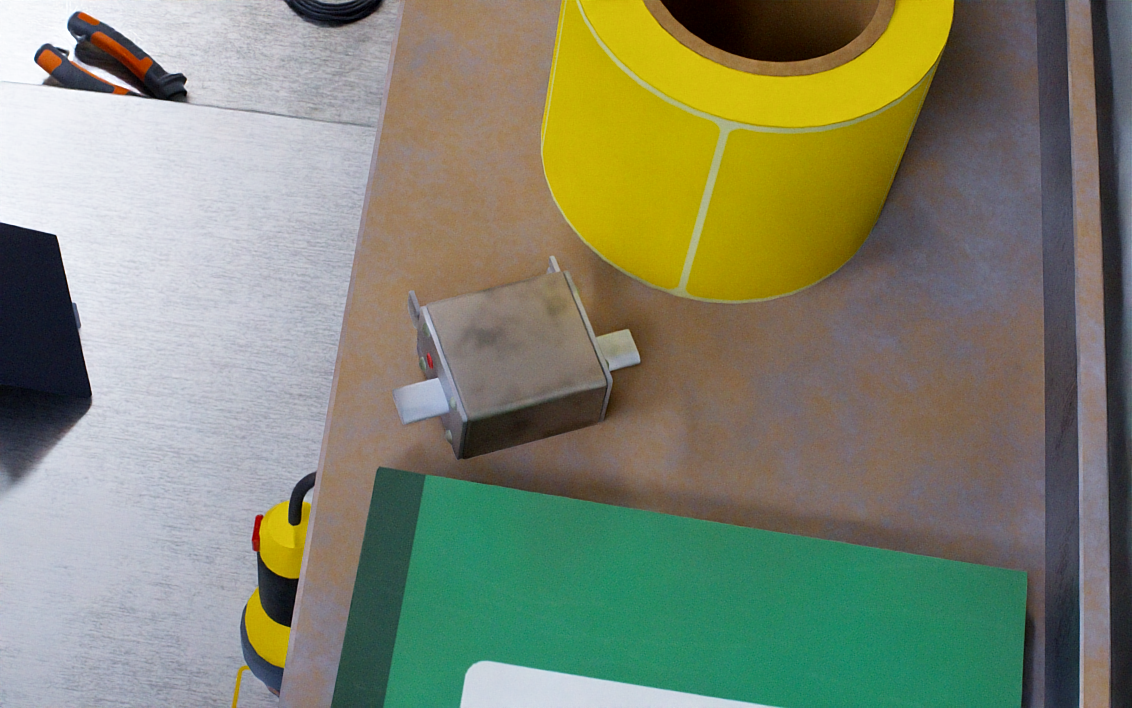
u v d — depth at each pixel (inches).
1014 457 29.56
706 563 27.79
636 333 29.97
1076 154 30.19
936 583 27.93
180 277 57.18
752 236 28.88
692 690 26.93
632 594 27.49
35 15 74.59
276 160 59.21
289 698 26.99
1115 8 33.26
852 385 29.88
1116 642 29.12
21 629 52.05
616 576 27.59
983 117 32.33
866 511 28.97
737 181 27.82
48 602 52.46
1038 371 30.26
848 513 28.93
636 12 27.45
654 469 28.99
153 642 52.22
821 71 27.25
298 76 74.25
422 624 27.04
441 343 28.31
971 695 27.22
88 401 55.19
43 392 55.19
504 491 28.02
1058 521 28.42
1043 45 32.64
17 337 54.24
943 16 27.90
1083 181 29.97
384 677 26.66
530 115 31.57
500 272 30.25
